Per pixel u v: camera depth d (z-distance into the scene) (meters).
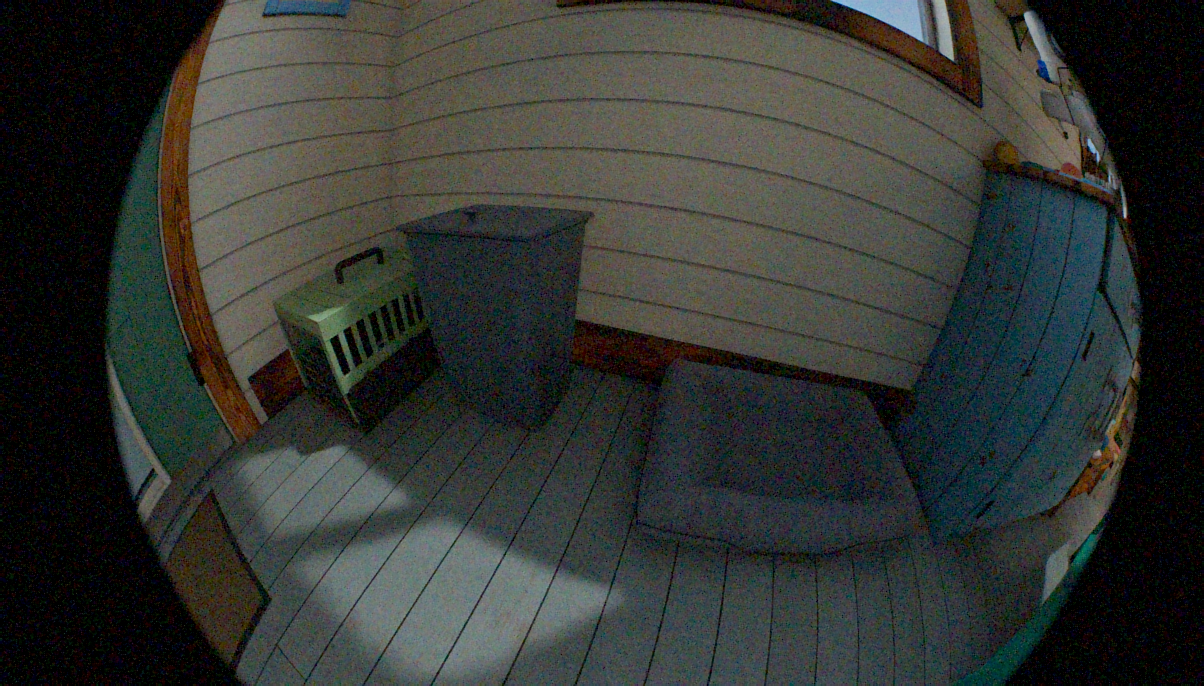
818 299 0.639
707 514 0.398
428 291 0.532
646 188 0.639
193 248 0.193
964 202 0.406
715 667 0.266
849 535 0.372
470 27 0.517
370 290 0.529
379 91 0.600
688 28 0.448
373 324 0.824
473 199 0.754
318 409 0.569
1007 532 0.271
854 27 0.321
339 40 0.363
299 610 0.171
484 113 0.634
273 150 0.355
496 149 0.674
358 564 0.308
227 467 0.289
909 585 0.304
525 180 0.696
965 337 0.454
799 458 0.563
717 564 0.425
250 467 0.337
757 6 0.370
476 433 0.630
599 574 0.405
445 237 0.453
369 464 0.491
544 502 0.512
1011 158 0.245
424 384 0.738
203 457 0.221
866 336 0.637
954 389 0.467
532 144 0.650
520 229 0.439
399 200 0.818
